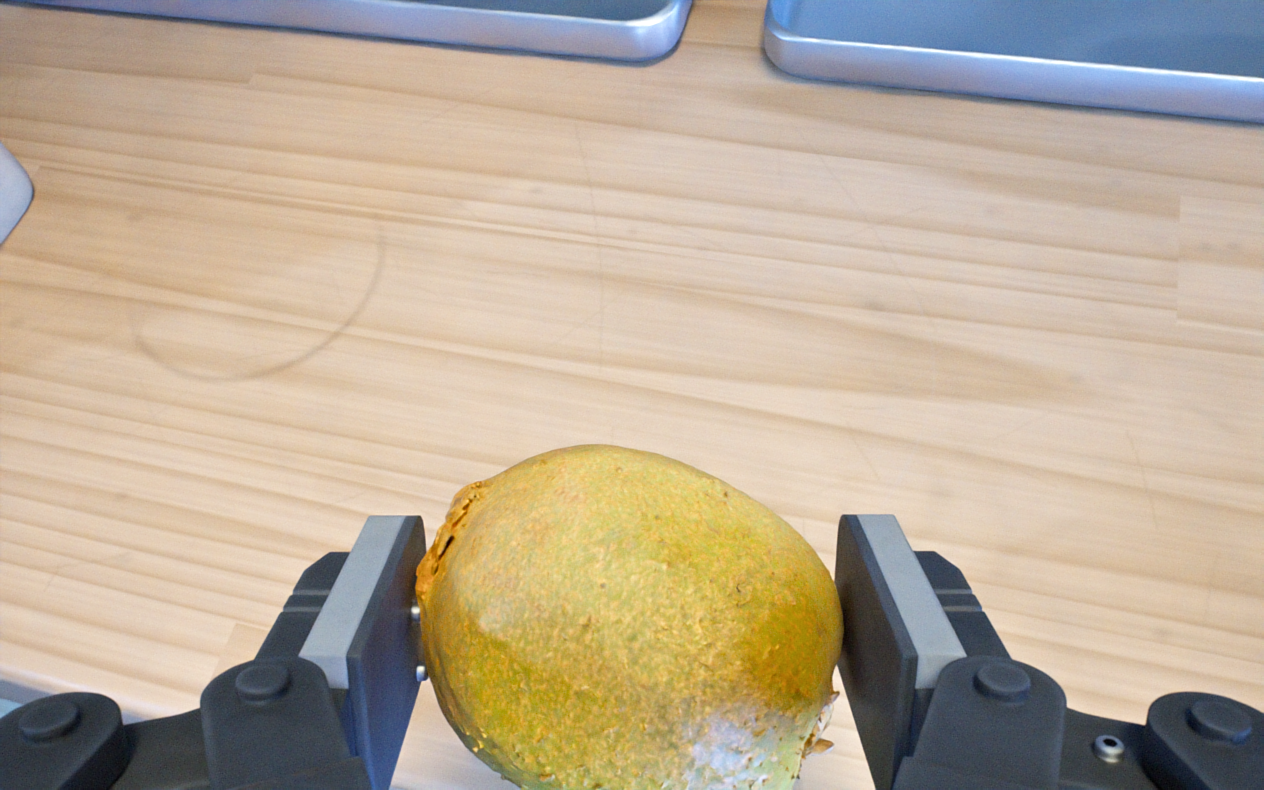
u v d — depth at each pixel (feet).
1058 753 0.325
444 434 0.893
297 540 0.860
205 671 0.814
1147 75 0.931
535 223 0.995
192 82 1.150
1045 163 0.959
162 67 1.168
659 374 0.897
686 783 0.423
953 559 0.788
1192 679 0.726
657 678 0.415
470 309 0.954
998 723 0.339
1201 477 0.796
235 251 1.022
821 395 0.869
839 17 1.067
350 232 1.017
